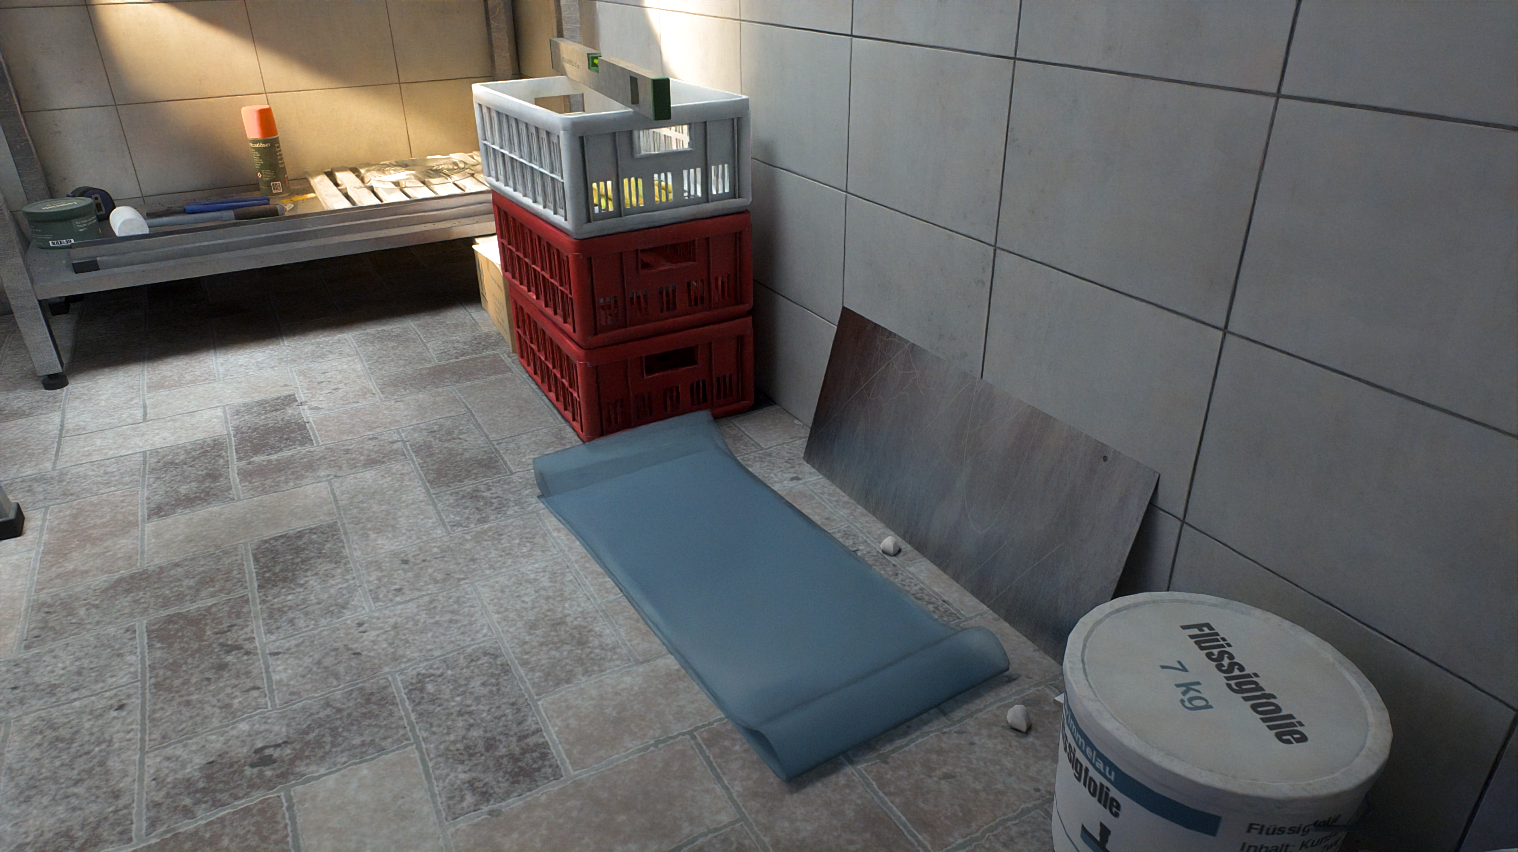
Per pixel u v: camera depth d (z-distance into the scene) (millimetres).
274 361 1880
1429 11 676
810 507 1381
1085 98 952
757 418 1635
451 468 1495
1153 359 952
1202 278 883
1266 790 669
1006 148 1064
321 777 950
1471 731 764
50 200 1943
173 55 2157
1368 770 683
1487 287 683
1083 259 1001
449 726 1009
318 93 2323
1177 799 697
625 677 1072
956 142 1129
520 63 2512
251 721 1019
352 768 959
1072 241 1008
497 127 1538
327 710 1032
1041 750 969
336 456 1534
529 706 1033
